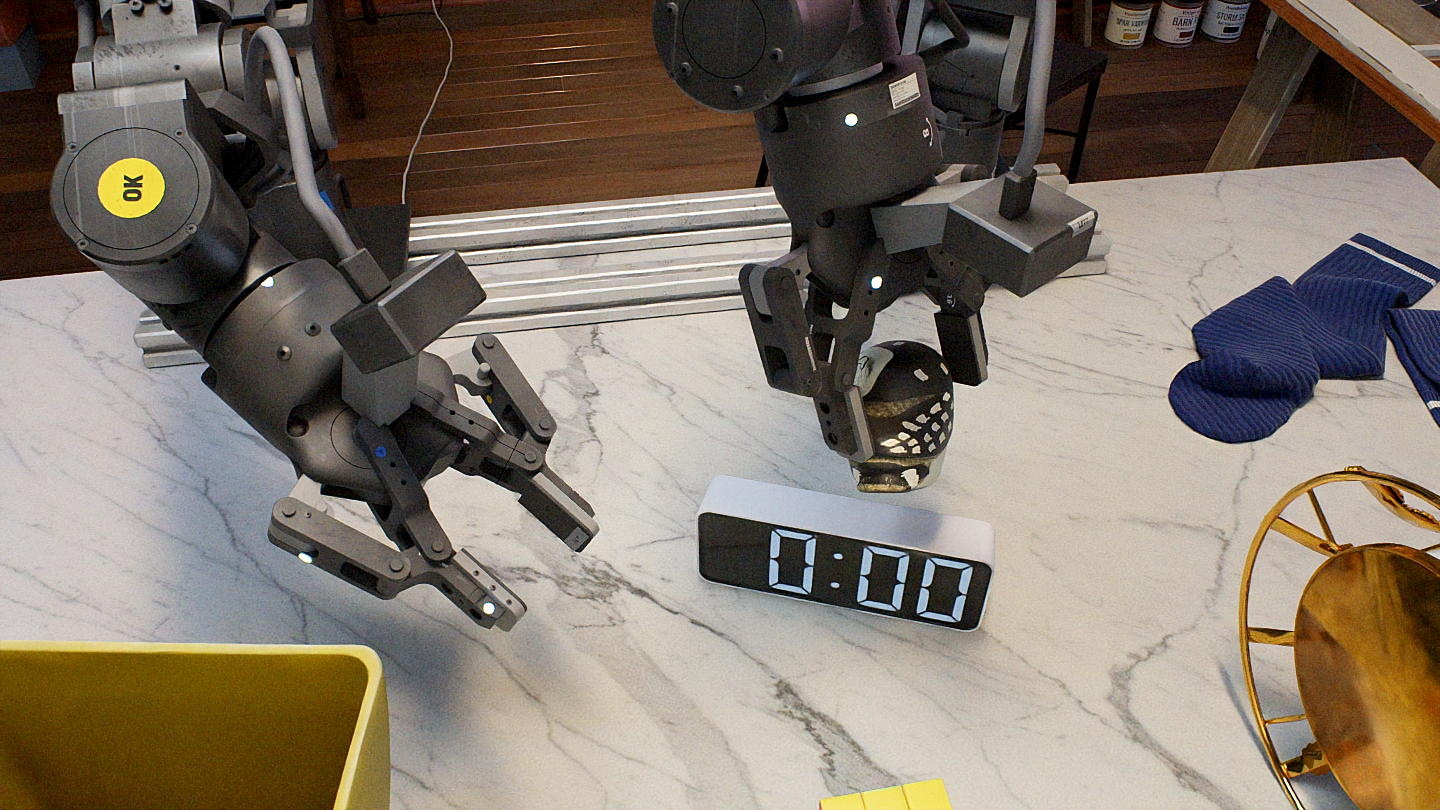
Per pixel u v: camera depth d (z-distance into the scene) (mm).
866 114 450
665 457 718
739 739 572
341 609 630
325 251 776
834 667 603
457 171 2545
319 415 472
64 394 760
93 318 821
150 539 666
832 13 408
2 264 2283
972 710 584
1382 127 2721
